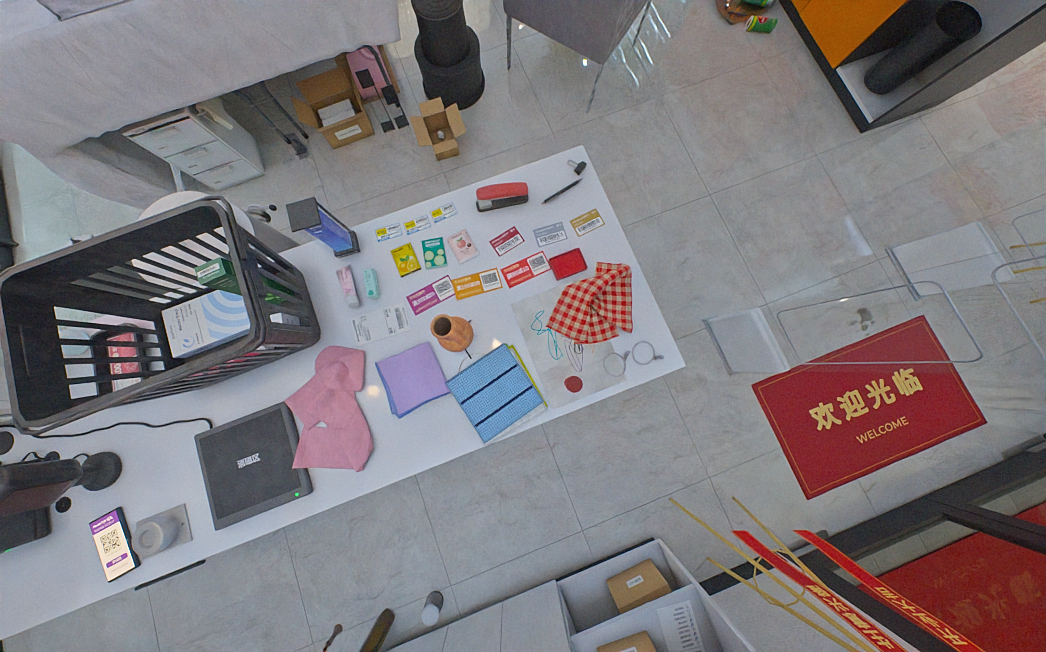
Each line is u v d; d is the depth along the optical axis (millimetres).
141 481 634
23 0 983
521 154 1727
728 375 1543
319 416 642
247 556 1437
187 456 640
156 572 609
